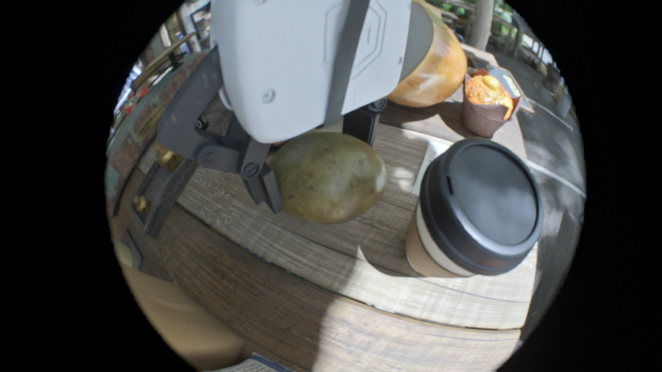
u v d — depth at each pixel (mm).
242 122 72
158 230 180
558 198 947
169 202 194
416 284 146
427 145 219
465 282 141
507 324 110
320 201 128
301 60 63
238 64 52
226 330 125
